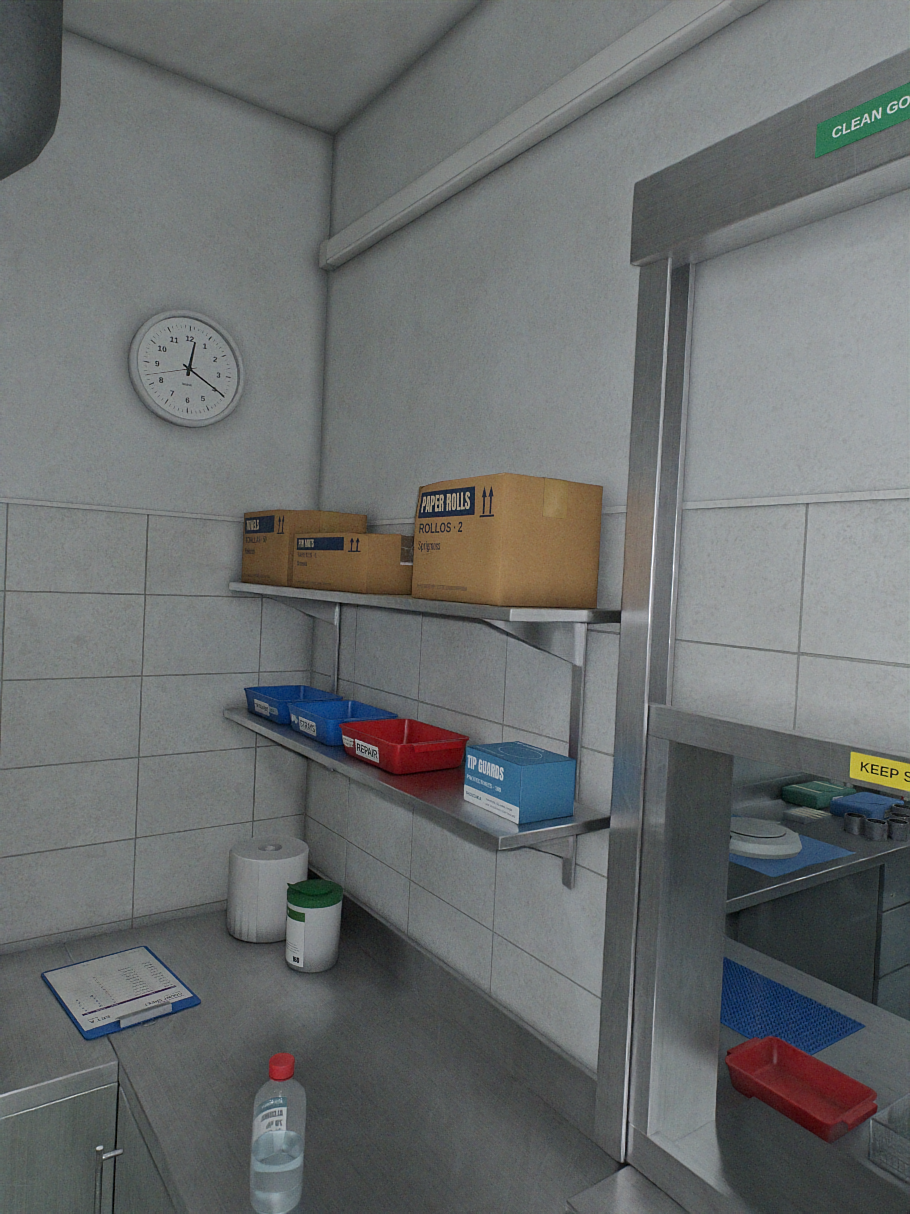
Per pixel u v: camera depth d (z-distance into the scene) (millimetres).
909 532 948
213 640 2083
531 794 1239
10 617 1815
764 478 1104
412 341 1851
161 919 2042
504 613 1170
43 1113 1401
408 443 1855
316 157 2182
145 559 1977
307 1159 1245
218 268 2045
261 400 2126
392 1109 1369
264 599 2157
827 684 1024
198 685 2066
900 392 960
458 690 1673
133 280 1930
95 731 1930
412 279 1857
